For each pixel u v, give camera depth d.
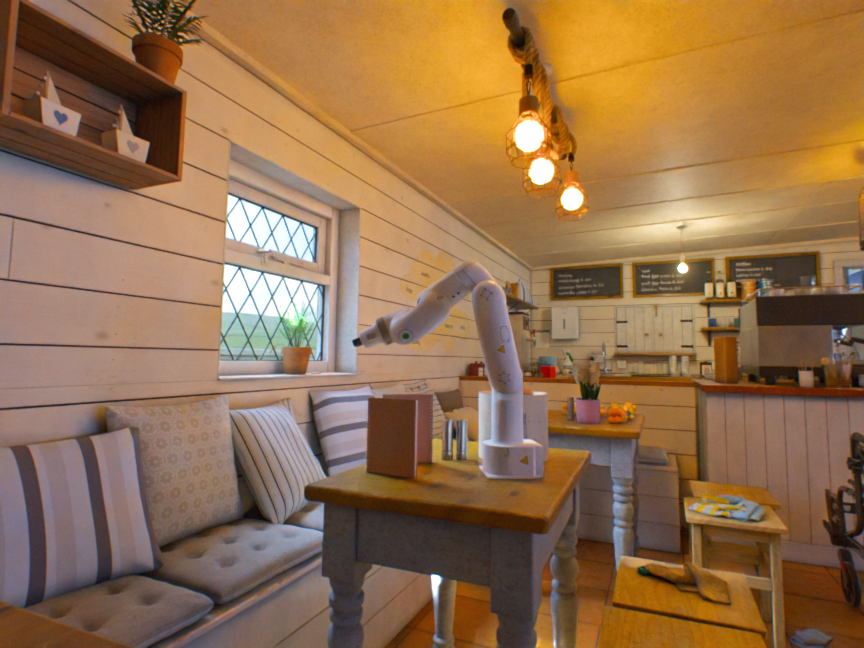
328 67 1.955
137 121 1.470
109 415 1.344
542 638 1.902
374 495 1.061
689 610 1.212
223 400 1.682
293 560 1.378
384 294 2.820
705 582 1.305
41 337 1.247
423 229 3.312
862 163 2.991
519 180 3.185
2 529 1.036
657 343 5.419
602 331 5.669
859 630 1.988
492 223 4.145
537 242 4.814
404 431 1.231
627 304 5.587
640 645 1.060
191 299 1.651
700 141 2.660
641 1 1.623
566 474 1.267
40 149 1.187
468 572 1.009
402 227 3.038
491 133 2.533
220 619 1.137
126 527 1.206
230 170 1.984
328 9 1.638
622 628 1.126
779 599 1.823
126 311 1.448
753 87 2.142
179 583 1.218
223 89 1.795
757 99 2.241
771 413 2.771
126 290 1.449
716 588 1.295
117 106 1.423
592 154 2.805
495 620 2.029
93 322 1.363
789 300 2.912
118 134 1.245
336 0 1.598
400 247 3.008
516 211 3.829
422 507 1.013
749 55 1.918
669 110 2.328
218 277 1.755
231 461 1.609
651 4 1.637
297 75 2.005
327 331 2.556
